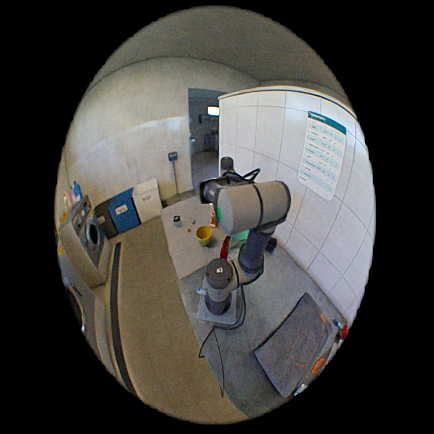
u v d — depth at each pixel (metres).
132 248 1.678
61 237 0.403
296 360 0.205
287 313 0.382
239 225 0.190
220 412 0.320
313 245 0.458
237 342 0.335
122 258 1.506
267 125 0.542
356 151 0.150
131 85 1.233
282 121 0.453
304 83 1.481
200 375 0.639
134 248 1.683
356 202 0.204
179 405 0.347
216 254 0.643
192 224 0.822
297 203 0.512
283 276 0.518
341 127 0.190
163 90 1.669
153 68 1.302
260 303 0.439
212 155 6.144
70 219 0.560
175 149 2.417
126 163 1.885
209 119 6.300
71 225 0.565
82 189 1.321
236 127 0.766
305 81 1.424
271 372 0.202
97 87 0.661
